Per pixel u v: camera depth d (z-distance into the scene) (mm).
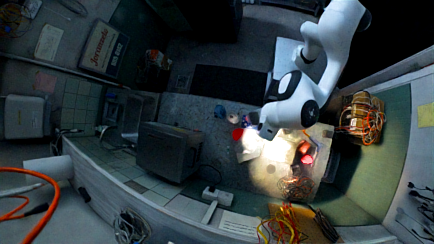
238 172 939
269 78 1545
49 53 479
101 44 919
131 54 1416
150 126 727
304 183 837
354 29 209
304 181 809
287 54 895
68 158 370
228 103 950
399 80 468
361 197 738
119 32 1056
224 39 1699
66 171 341
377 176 632
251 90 1729
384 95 657
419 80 275
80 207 326
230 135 949
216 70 1825
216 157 972
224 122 957
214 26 1429
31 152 369
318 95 335
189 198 700
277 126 398
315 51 642
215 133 972
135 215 283
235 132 929
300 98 298
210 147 980
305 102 283
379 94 721
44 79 511
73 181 389
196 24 1428
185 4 1068
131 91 1126
